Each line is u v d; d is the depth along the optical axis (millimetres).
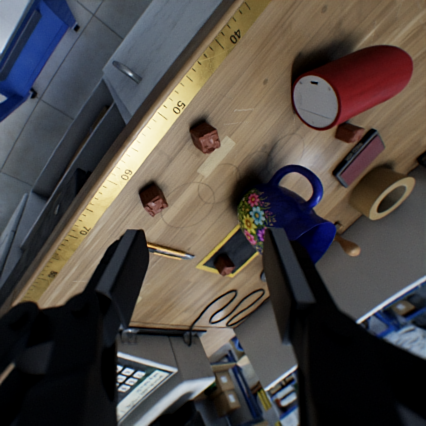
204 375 479
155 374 443
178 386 436
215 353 3507
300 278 64
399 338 3156
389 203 474
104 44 968
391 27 289
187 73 236
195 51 229
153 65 329
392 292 450
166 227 336
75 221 282
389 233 491
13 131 1018
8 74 732
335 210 486
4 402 60
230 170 321
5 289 434
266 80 269
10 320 59
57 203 401
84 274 334
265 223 277
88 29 919
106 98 975
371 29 280
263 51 249
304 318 57
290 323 62
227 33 227
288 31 246
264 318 602
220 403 3067
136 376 428
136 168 273
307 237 311
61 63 951
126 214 302
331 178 417
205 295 480
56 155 1024
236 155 311
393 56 231
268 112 293
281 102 292
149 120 249
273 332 568
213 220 361
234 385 3429
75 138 1016
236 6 216
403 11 282
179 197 316
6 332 58
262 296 578
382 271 472
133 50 543
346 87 223
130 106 313
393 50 234
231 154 308
